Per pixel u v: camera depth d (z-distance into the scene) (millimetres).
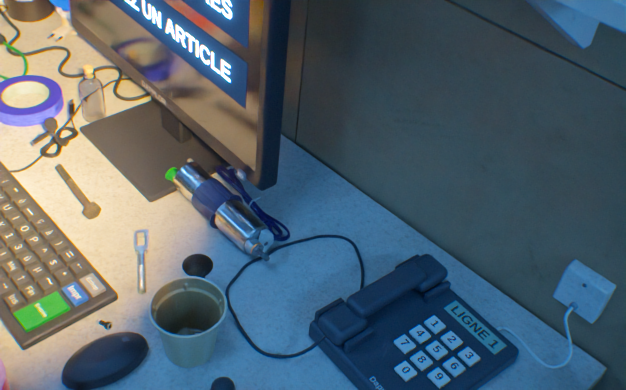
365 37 1060
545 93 882
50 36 1439
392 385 894
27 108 1246
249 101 956
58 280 986
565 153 897
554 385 949
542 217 965
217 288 912
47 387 888
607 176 868
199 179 1098
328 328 923
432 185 1089
